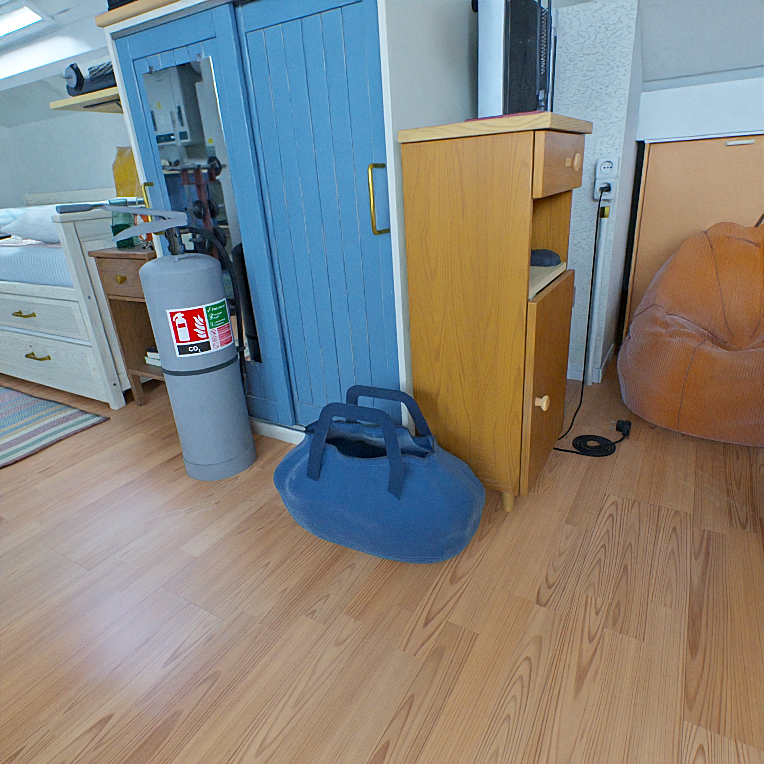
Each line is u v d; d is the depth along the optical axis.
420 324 1.134
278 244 1.360
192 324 1.278
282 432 1.572
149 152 1.443
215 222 1.409
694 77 1.709
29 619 1.010
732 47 1.556
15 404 2.057
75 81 1.530
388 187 1.093
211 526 1.248
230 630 0.953
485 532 1.161
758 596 0.946
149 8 1.237
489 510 1.234
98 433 1.774
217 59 1.216
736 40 1.529
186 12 1.202
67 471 1.543
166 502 1.356
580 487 1.297
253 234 1.352
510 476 1.156
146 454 1.610
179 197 1.447
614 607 0.944
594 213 1.700
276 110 1.214
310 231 1.290
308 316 1.398
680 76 1.718
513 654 0.867
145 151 1.450
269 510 1.293
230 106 1.241
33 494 1.436
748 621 0.897
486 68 1.218
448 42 1.198
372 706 0.799
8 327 2.193
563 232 1.231
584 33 1.538
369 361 1.344
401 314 1.192
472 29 1.300
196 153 1.354
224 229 1.401
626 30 1.484
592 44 1.538
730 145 1.724
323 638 0.923
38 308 1.978
